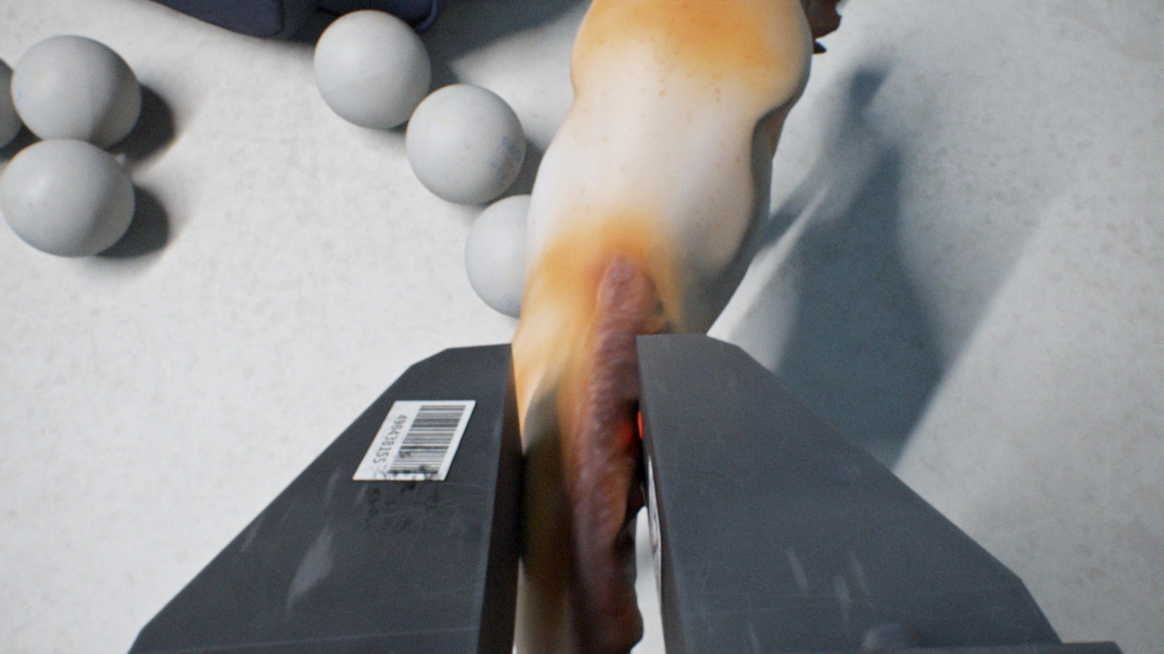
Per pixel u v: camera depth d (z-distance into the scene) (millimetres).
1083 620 261
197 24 335
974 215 299
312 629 89
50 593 276
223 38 333
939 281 293
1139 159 302
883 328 289
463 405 124
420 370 135
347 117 298
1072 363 283
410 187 311
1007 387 281
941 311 290
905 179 304
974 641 83
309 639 87
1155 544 266
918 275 293
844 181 304
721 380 127
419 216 308
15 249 311
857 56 318
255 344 297
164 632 90
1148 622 260
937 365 285
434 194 292
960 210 299
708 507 102
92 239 288
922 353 286
